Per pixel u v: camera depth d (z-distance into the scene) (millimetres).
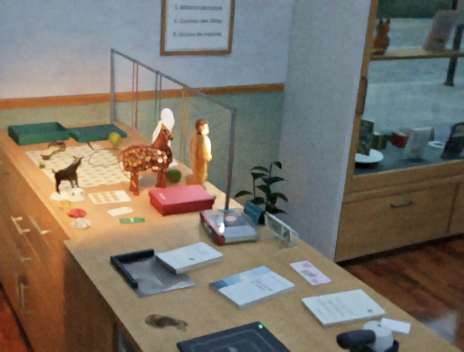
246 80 3849
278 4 3782
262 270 1962
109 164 2840
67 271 2081
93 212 2356
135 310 1735
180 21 3499
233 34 3700
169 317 1715
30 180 2607
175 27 3496
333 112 3646
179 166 2880
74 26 3232
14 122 3244
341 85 3560
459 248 4389
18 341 3084
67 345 2194
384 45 3812
